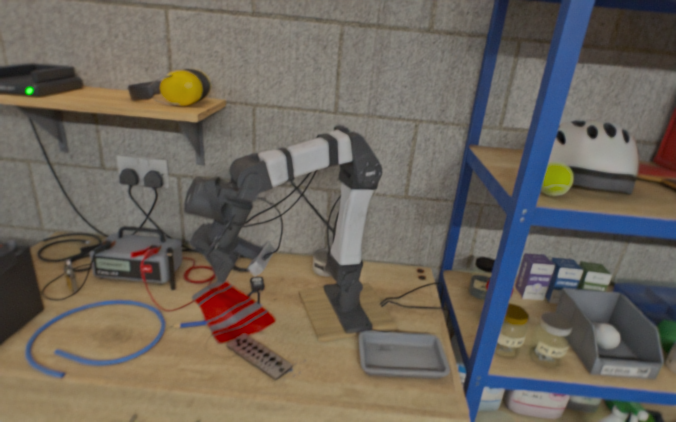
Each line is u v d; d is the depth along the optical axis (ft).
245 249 2.926
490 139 3.915
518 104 3.777
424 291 4.047
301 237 4.399
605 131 2.896
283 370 2.956
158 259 3.673
